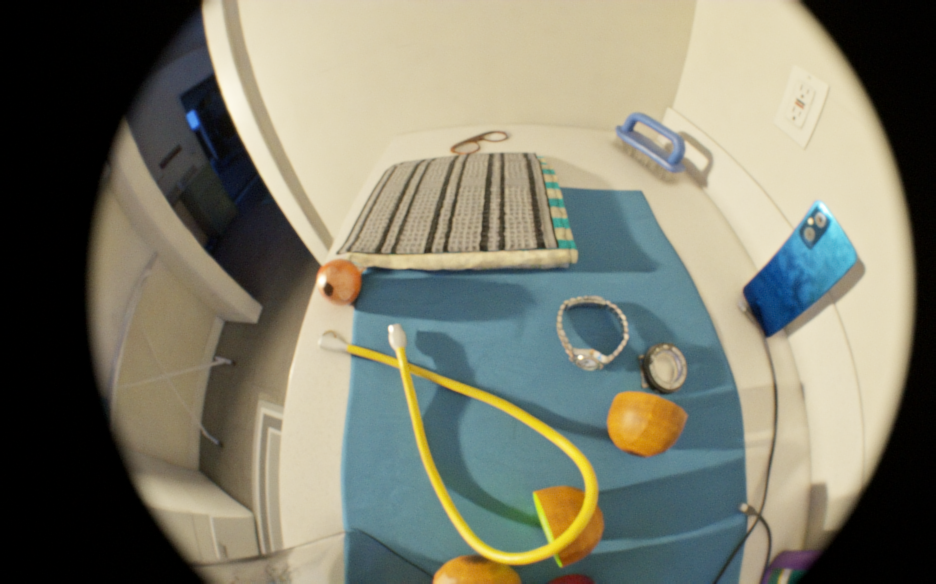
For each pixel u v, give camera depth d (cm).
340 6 18.8
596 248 26.0
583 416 17.1
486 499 13.9
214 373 95.3
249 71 21.1
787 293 15.4
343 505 12.5
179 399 58.9
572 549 8.1
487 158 34.2
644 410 12.5
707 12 15.0
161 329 54.4
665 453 14.7
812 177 12.4
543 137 41.5
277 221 177.8
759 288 19.6
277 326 118.9
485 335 20.9
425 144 40.8
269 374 101.8
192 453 52.7
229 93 21.6
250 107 27.9
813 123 8.6
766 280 18.4
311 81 30.4
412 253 23.6
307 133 40.2
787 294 15.4
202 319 95.4
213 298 94.2
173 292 67.8
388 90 37.0
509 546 11.7
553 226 24.8
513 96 40.9
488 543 11.8
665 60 29.8
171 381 50.5
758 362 17.7
